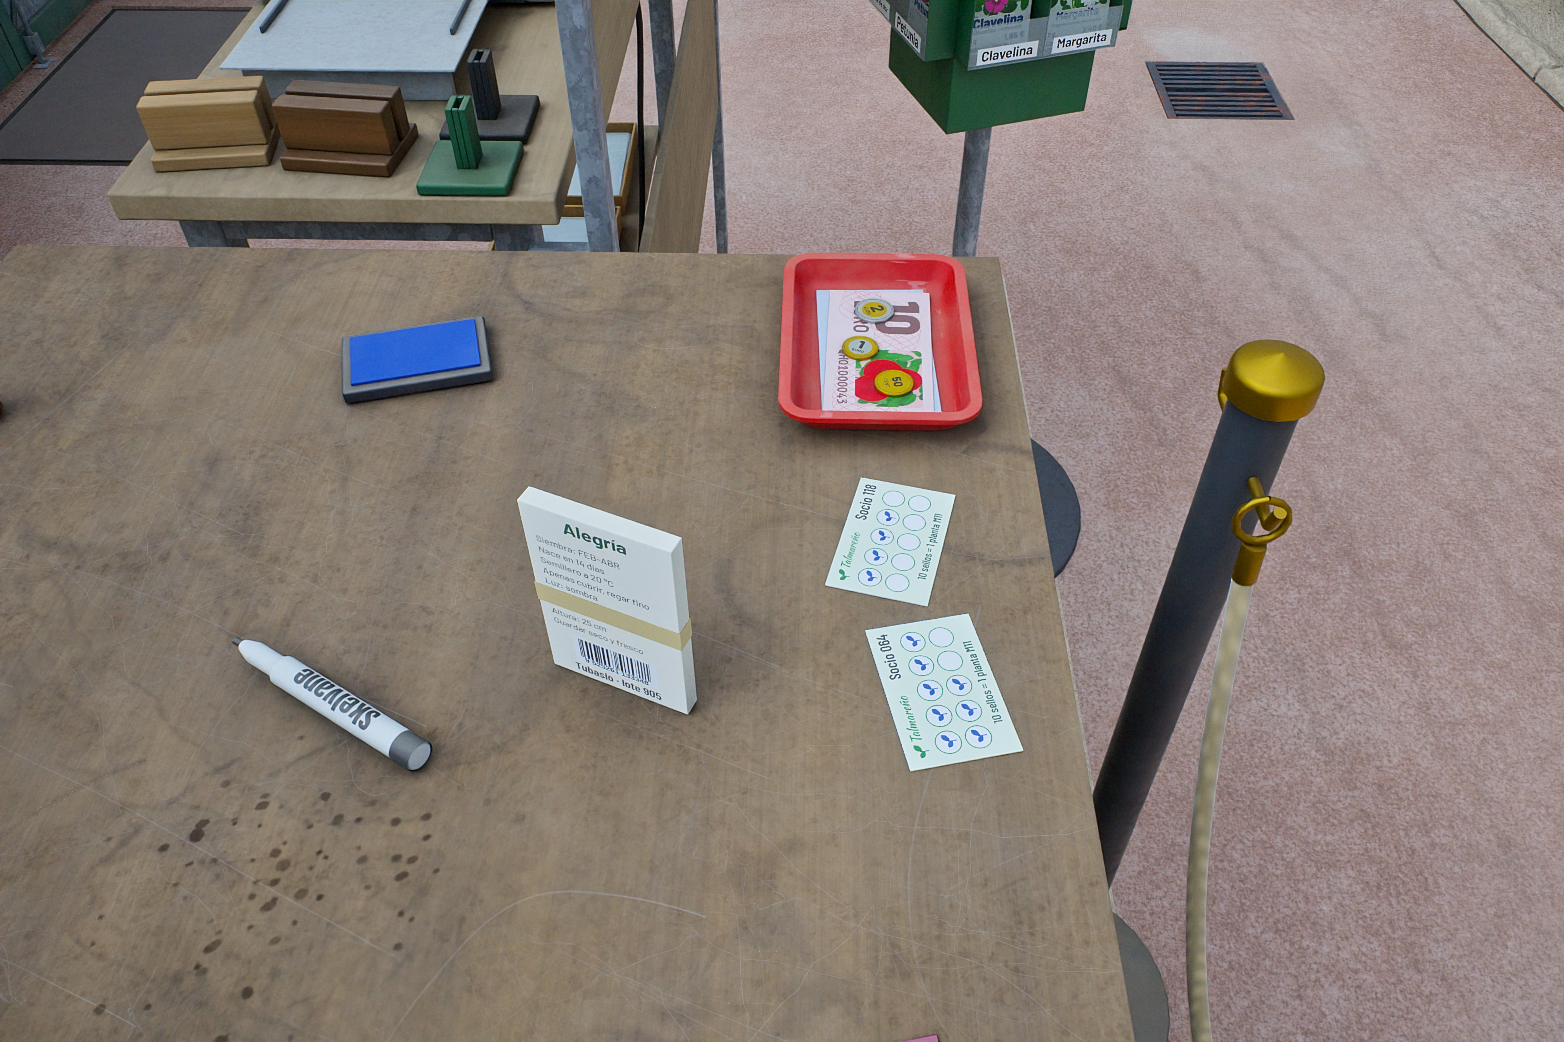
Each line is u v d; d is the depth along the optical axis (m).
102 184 2.633
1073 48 1.293
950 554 0.651
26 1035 0.474
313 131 0.954
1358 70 3.012
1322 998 1.390
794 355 0.745
